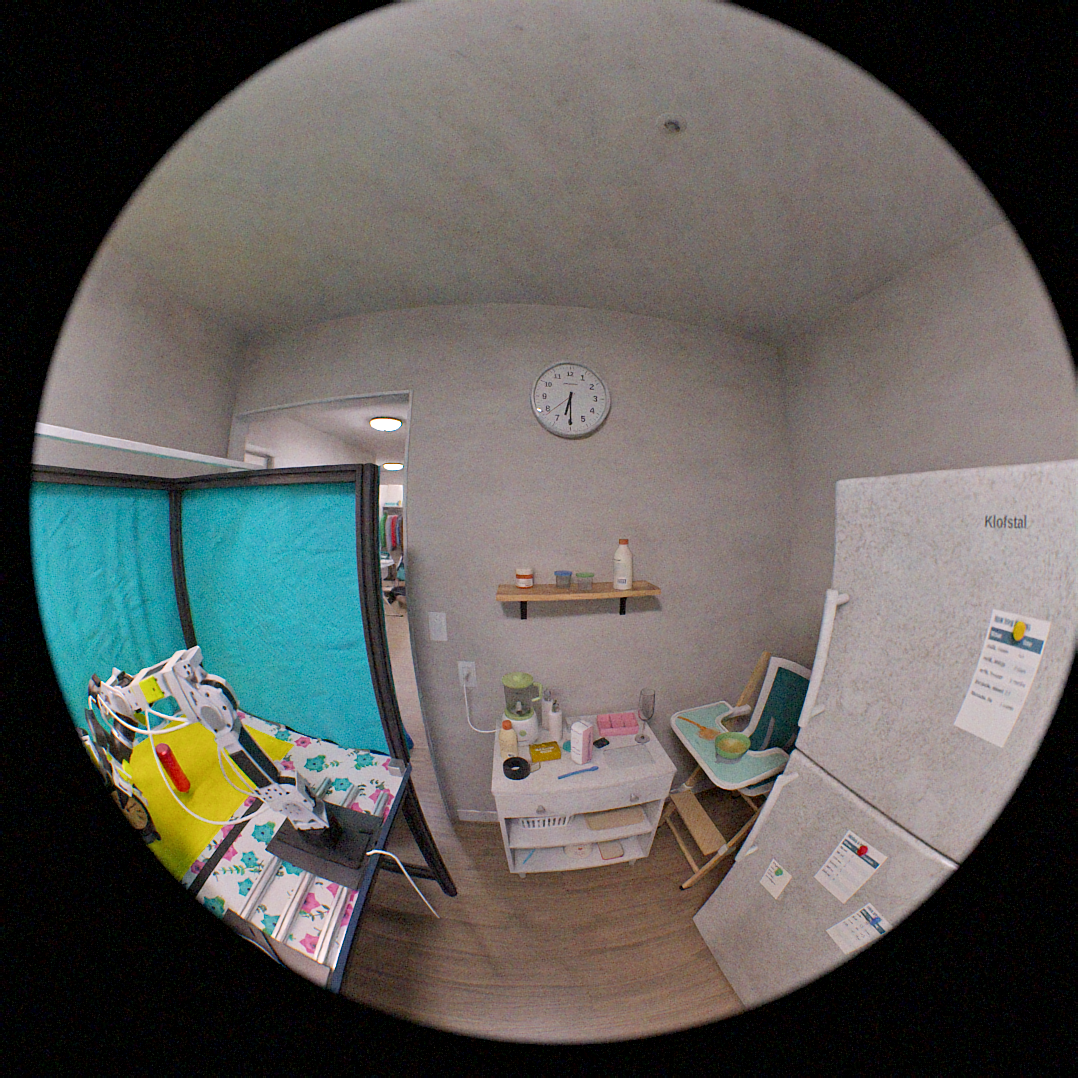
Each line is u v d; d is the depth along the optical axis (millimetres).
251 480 604
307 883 165
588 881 778
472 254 860
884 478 351
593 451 1227
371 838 358
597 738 1029
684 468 1275
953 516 217
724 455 1301
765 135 282
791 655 1261
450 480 1160
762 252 727
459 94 251
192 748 310
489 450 1178
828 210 433
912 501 295
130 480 341
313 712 666
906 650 272
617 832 833
